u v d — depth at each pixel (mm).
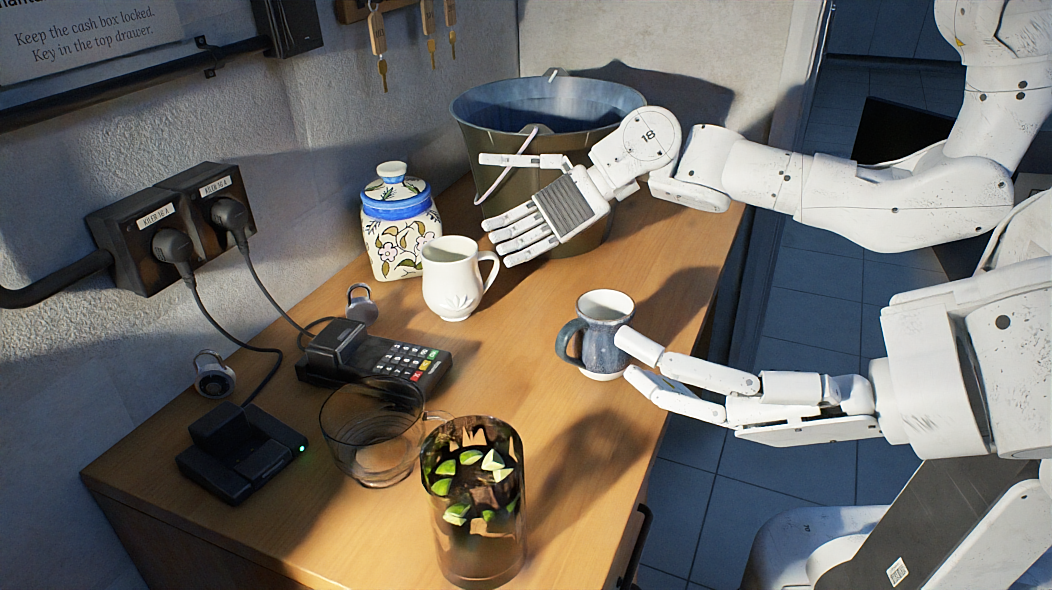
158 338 811
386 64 1037
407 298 1026
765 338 2159
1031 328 329
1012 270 338
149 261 712
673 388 499
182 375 856
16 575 707
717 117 1461
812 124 3884
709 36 1381
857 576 875
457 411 808
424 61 1217
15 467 683
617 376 836
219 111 825
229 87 831
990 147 694
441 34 1251
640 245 1147
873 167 827
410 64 1179
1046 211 600
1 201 620
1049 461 600
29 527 710
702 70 1423
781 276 2477
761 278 1608
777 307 2306
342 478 724
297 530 668
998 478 681
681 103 1478
